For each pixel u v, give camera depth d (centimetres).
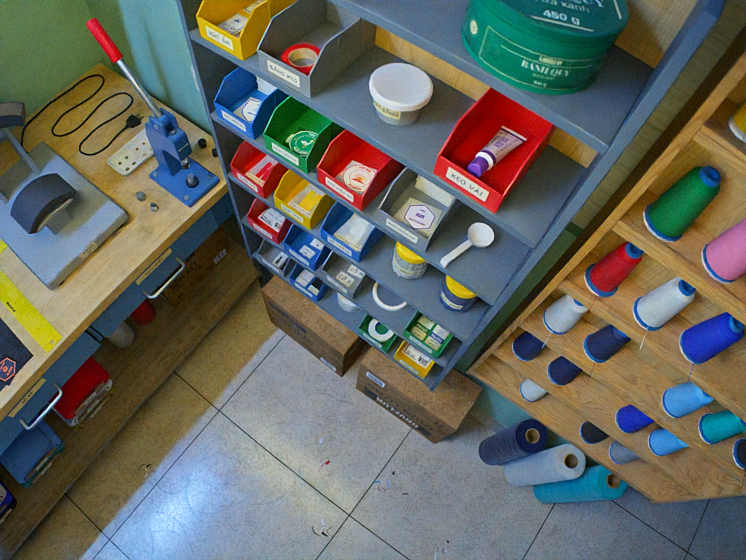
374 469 170.9
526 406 121.5
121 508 156.3
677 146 46.4
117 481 160.0
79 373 143.9
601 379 89.1
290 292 164.3
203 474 164.5
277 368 183.3
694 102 46.1
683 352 72.6
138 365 161.6
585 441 119.2
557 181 65.7
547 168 66.5
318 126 89.9
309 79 64.8
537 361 108.6
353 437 175.1
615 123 45.3
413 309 117.8
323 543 158.8
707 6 29.6
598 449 118.9
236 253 182.9
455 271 79.9
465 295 89.2
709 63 46.3
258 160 108.7
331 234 102.2
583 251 67.3
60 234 108.5
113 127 128.8
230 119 87.1
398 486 169.1
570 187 65.5
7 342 100.6
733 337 64.0
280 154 85.5
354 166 86.1
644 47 49.2
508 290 72.7
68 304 106.1
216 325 188.1
